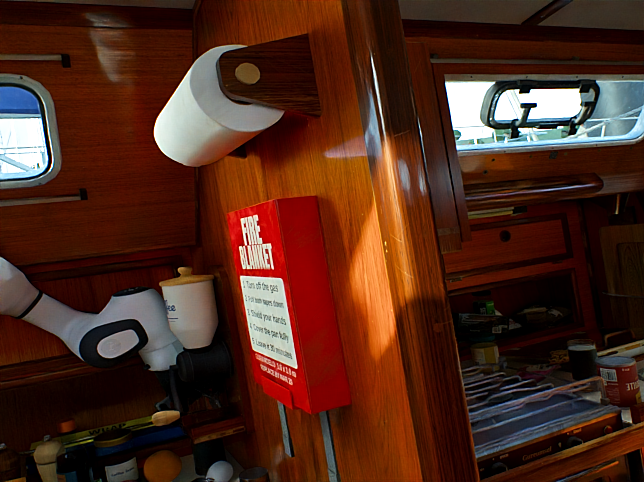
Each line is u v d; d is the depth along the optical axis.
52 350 1.169
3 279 0.908
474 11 1.129
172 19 0.935
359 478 0.648
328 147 0.590
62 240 1.064
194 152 0.702
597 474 1.091
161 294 1.263
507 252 1.829
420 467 0.504
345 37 0.526
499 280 1.826
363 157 0.530
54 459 1.045
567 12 1.208
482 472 0.984
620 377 1.192
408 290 0.479
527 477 0.911
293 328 0.619
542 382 1.446
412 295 0.478
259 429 0.988
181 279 1.001
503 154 1.414
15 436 1.364
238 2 0.760
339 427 0.676
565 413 1.148
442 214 0.674
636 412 1.109
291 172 0.688
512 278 1.847
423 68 0.677
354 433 0.641
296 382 0.637
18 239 1.029
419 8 1.077
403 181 0.478
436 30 1.147
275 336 0.678
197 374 1.002
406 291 0.481
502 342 1.797
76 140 0.979
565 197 1.603
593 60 1.349
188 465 1.180
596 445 0.975
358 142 0.534
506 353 1.722
